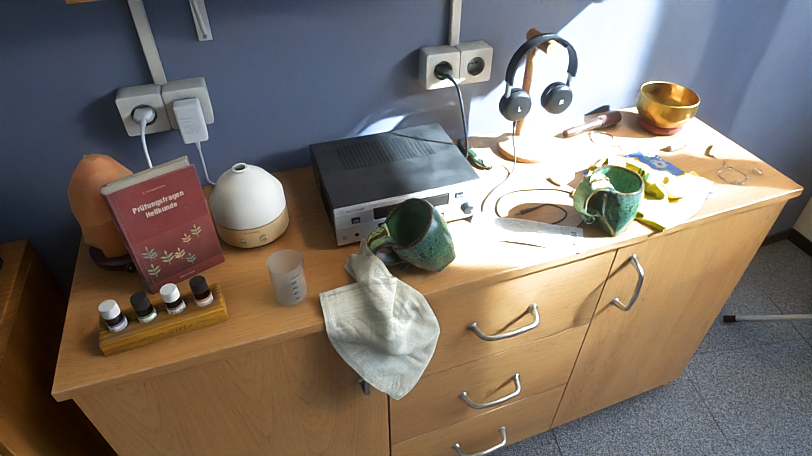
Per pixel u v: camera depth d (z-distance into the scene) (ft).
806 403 5.018
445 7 3.166
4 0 2.338
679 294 3.803
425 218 2.786
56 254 3.243
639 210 3.114
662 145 3.811
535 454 4.609
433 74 3.267
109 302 2.254
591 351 3.855
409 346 2.667
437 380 3.292
